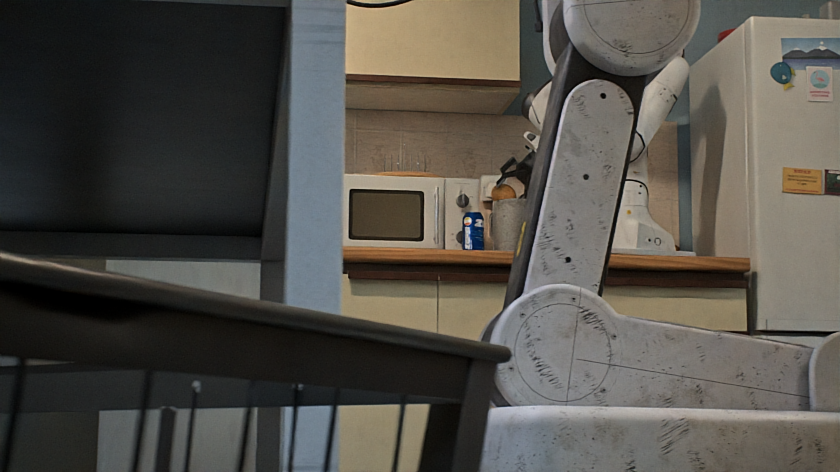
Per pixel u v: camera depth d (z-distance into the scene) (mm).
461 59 4634
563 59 1827
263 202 2143
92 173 1938
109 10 1242
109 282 430
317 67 1055
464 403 673
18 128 1682
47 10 1244
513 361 1685
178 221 2317
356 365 583
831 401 1682
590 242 1750
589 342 1696
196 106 1571
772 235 4363
